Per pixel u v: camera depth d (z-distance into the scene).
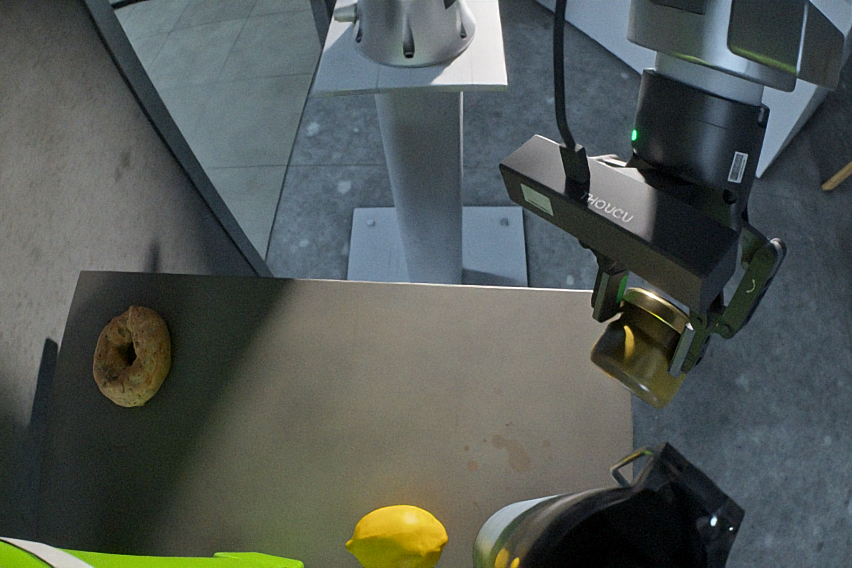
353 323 0.434
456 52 0.576
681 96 0.217
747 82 0.205
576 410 0.398
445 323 0.431
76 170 0.497
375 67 0.576
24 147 0.395
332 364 0.420
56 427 0.395
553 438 0.390
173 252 0.761
